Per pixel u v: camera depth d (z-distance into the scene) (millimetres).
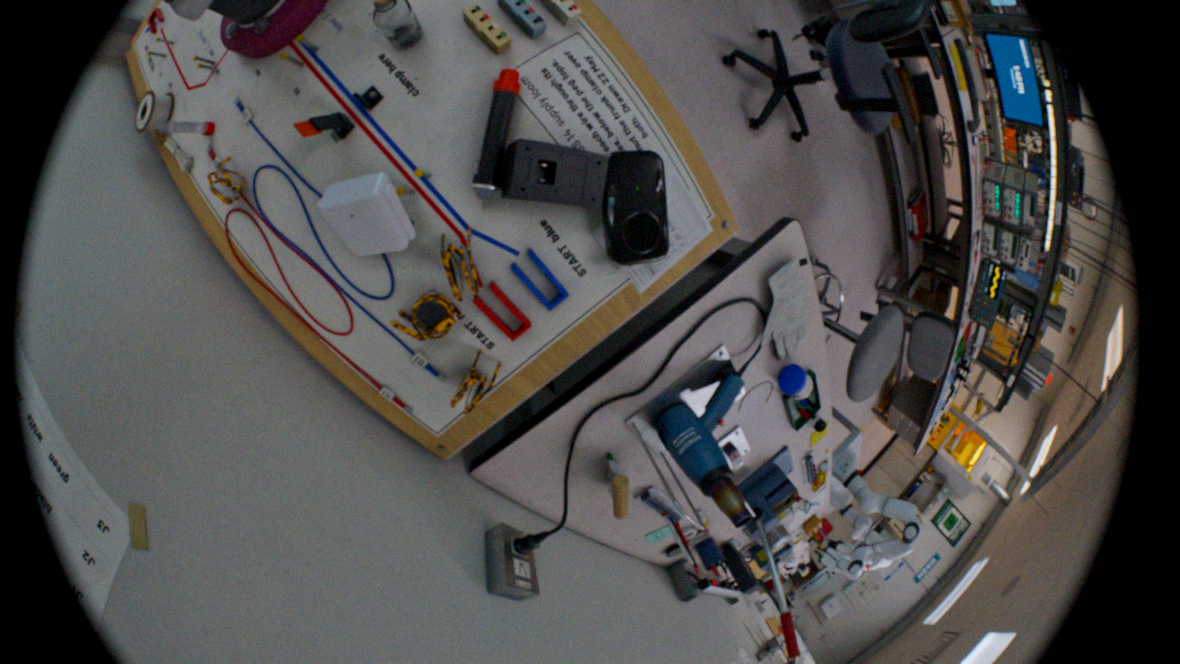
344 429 360
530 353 421
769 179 1223
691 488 706
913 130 422
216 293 241
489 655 269
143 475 71
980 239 725
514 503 591
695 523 401
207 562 93
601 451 569
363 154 266
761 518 669
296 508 222
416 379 401
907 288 1617
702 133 1082
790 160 1194
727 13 814
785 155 1178
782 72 879
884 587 2316
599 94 294
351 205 222
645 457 606
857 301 1735
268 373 284
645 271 404
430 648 224
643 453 598
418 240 327
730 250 589
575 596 501
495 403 445
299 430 288
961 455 2457
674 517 720
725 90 1002
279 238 271
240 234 249
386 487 361
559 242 365
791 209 1314
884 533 2700
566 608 455
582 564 609
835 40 464
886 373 1055
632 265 397
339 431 349
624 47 270
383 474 372
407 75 238
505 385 435
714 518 832
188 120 133
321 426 325
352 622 181
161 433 109
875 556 1178
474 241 343
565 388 721
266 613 113
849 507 1669
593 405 515
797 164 1209
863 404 2457
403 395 407
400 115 258
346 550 243
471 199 322
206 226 220
